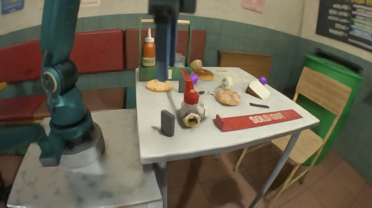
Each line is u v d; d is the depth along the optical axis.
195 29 1.342
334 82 0.753
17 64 0.949
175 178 1.102
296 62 1.847
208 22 1.377
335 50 1.263
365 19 0.809
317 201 0.837
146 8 1.182
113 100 1.093
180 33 1.306
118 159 0.373
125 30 1.187
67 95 0.296
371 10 0.711
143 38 1.242
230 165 1.235
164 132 0.394
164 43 0.224
